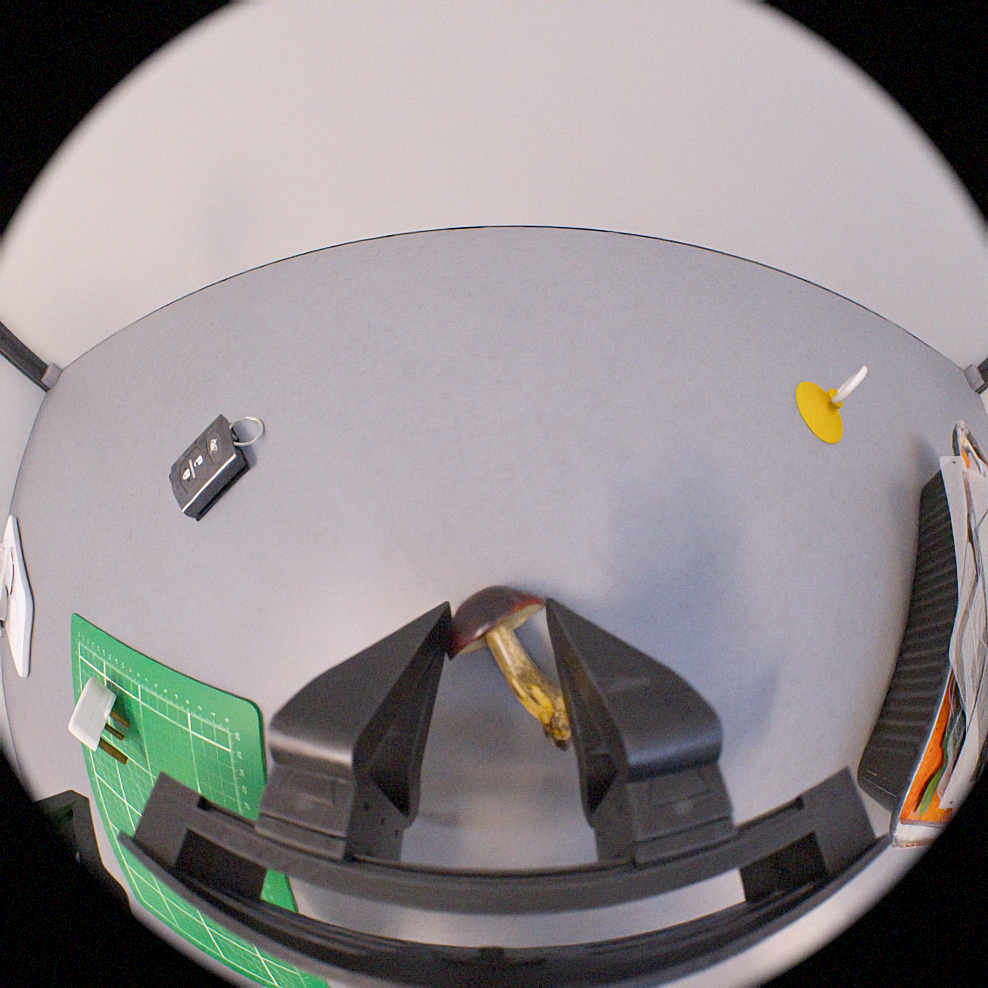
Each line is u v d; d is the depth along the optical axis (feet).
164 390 0.609
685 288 0.621
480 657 0.425
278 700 0.404
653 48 0.234
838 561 0.429
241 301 0.681
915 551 0.412
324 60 0.253
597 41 0.247
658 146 0.451
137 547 0.484
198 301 0.717
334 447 0.526
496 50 0.287
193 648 0.425
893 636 0.366
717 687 0.391
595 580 0.450
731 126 0.348
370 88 0.342
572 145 0.487
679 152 0.451
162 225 0.480
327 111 0.371
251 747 0.367
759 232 0.581
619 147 0.474
